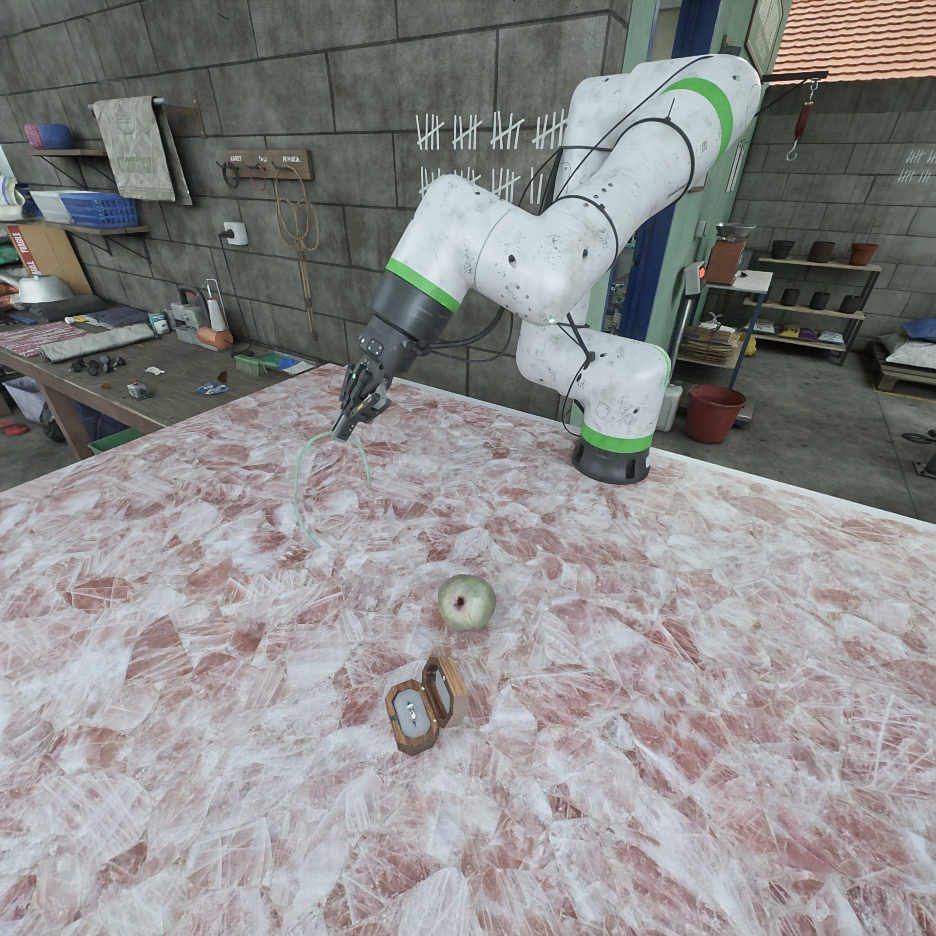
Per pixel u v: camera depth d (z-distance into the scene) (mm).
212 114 1801
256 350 2240
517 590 655
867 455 2734
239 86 1675
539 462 944
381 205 1587
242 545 724
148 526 759
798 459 2683
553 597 645
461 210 519
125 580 660
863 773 461
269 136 1706
